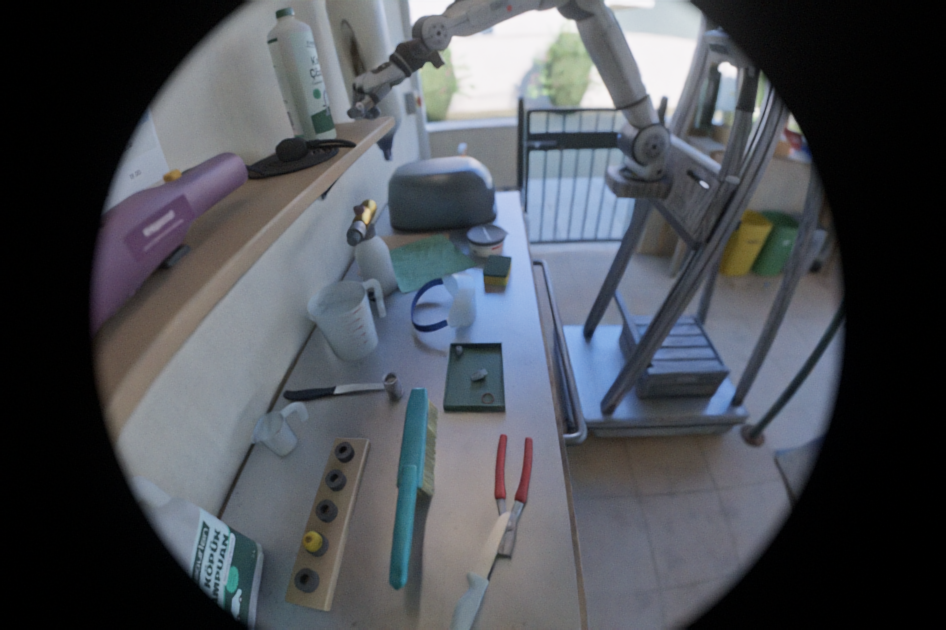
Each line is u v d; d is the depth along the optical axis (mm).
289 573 396
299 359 702
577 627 335
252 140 568
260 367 598
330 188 819
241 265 301
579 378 1428
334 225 907
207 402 468
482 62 7337
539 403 577
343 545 418
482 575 379
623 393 1208
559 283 2240
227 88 490
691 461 1265
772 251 2000
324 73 822
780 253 1998
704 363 1232
